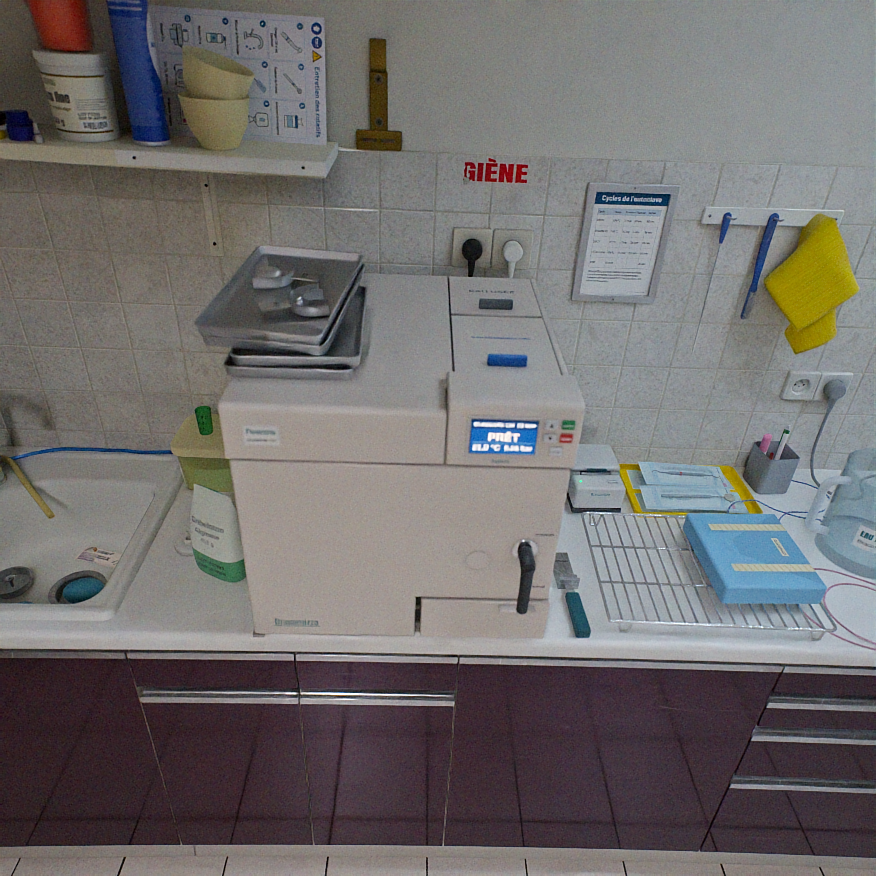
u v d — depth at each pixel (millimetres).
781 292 1385
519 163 1314
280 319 1022
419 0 1180
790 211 1361
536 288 1346
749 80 1251
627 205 1355
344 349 1041
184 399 1588
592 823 1576
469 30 1204
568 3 1184
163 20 1189
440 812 1548
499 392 957
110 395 1581
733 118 1284
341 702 1334
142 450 1660
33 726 1362
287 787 1489
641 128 1291
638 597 1277
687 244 1402
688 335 1511
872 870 1772
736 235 1393
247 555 1081
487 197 1347
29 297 1453
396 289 1312
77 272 1424
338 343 1057
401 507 1031
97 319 1480
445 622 1167
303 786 1488
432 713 1357
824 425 1642
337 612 1152
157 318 1480
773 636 1256
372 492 1015
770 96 1265
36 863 1704
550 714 1361
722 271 1434
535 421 948
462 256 1399
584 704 1345
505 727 1383
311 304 1036
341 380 1002
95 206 1353
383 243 1395
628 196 1346
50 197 1344
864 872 1767
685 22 1202
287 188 1336
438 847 1714
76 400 1588
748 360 1546
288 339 969
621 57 1228
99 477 1547
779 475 1582
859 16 1202
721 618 1241
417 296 1286
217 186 1333
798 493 1623
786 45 1223
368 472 995
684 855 1739
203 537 1263
